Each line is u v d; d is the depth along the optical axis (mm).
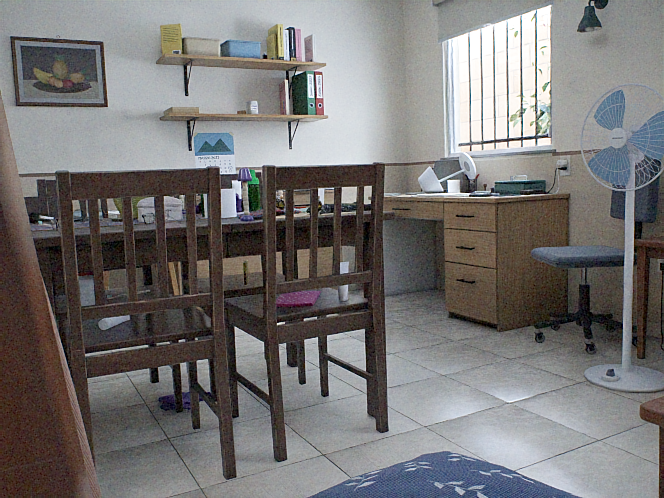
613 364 2623
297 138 4391
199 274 3788
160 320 1896
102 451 1995
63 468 118
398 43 4729
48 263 1628
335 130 4532
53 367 118
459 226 3484
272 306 1844
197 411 2145
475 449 1906
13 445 113
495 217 3220
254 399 2428
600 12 3186
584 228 3406
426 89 4558
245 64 4014
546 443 1925
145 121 3879
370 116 4665
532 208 3342
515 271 3321
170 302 1677
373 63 4638
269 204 1773
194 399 2136
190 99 4003
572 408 2201
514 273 3318
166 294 1671
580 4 3291
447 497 579
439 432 2045
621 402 2235
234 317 2127
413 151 4774
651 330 3089
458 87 4442
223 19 4061
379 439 2012
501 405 2260
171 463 1891
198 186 1645
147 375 2788
